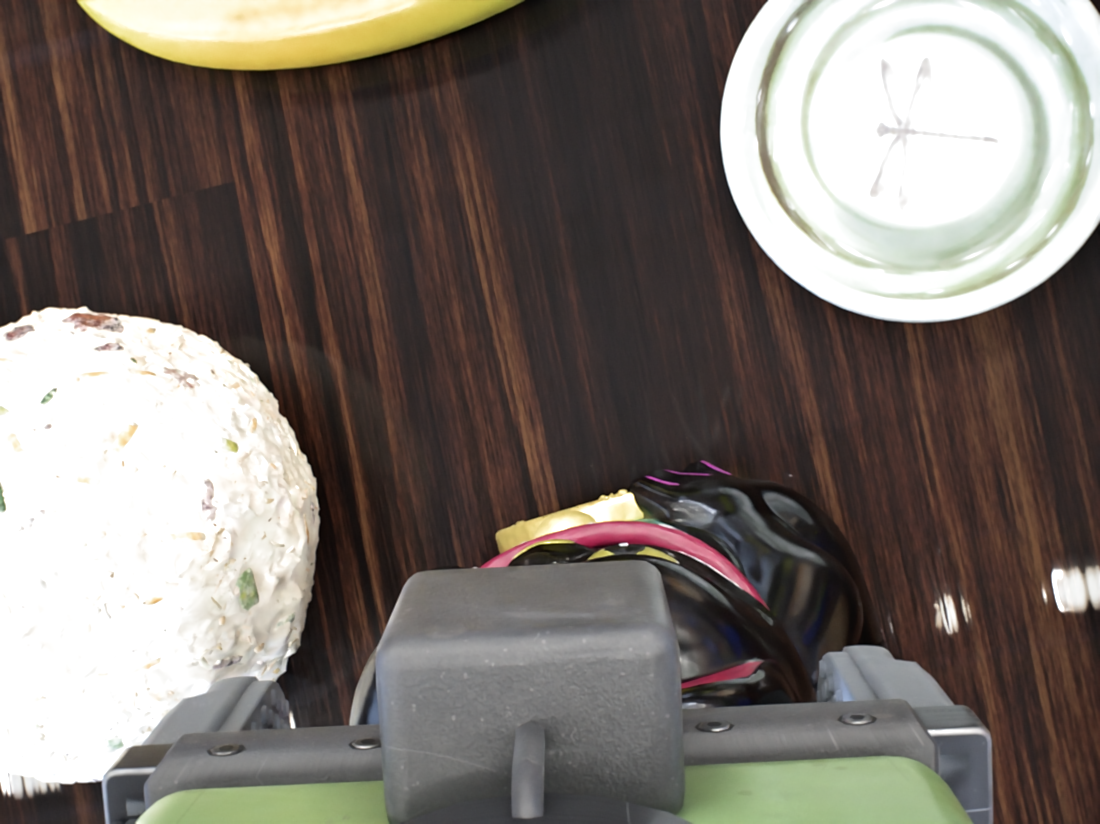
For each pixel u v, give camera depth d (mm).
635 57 436
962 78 410
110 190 466
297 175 455
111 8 438
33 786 467
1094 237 411
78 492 357
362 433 449
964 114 409
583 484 436
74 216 468
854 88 415
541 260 440
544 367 439
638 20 436
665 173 433
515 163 442
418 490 445
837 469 422
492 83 444
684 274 432
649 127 434
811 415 424
